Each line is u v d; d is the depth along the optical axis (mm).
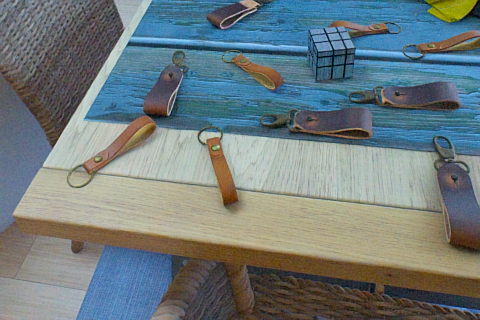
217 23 790
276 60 721
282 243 476
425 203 504
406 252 461
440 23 775
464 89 643
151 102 630
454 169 524
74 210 524
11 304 1145
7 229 1316
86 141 609
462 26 764
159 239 497
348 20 799
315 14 821
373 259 457
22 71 942
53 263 1225
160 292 1141
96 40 1152
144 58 747
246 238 483
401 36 752
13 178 1283
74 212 522
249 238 483
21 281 1190
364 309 701
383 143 574
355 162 555
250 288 702
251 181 541
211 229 494
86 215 518
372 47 733
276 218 500
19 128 1248
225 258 497
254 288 738
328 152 569
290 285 736
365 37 756
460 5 786
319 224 491
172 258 951
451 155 543
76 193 543
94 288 1159
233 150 581
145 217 511
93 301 1134
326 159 561
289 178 542
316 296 719
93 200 533
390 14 806
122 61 744
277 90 665
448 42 712
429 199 508
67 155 591
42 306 1136
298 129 593
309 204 512
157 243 503
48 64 969
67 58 1035
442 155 546
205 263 602
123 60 746
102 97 676
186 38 785
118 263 1209
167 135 609
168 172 560
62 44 1027
